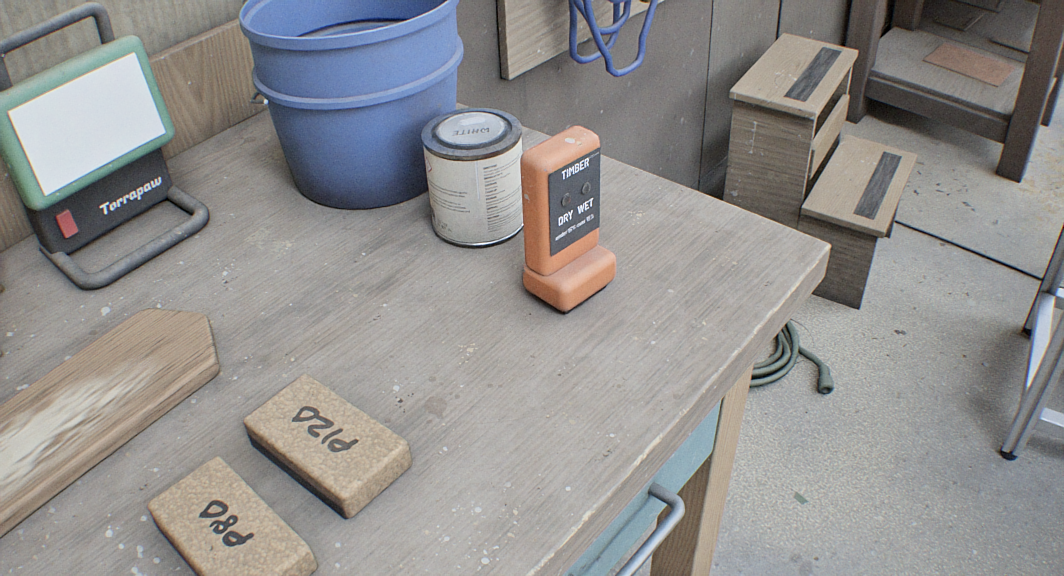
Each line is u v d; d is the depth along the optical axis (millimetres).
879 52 2704
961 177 2434
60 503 551
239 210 836
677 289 714
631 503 720
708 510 941
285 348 674
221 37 917
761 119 1839
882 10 2484
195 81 914
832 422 1710
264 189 865
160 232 812
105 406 602
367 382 642
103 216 795
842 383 1795
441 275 740
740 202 1996
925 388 1768
